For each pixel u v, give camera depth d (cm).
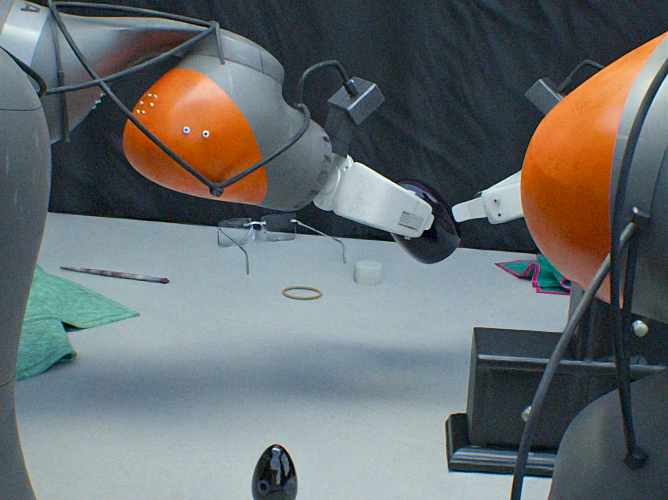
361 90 145.4
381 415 151.9
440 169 213.7
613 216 80.6
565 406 139.1
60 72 129.3
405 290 193.7
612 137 86.7
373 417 151.3
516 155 211.8
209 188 133.9
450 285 196.9
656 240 84.4
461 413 148.5
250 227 219.7
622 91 88.9
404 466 140.0
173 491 132.4
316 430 147.3
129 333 172.4
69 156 221.0
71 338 169.8
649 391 90.6
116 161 220.2
